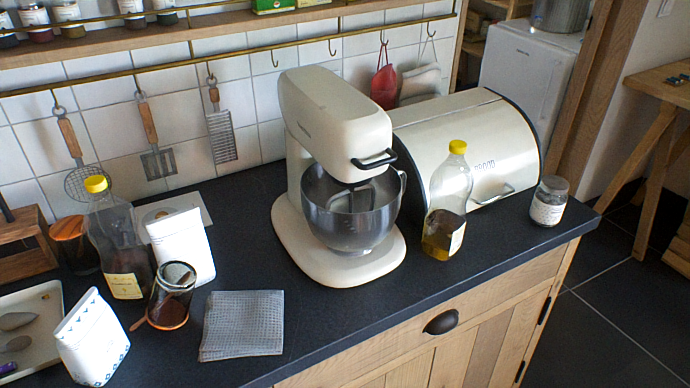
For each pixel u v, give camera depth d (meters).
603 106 2.059
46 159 1.003
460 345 1.180
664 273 2.206
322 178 0.990
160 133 1.099
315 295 0.917
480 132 1.123
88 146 1.032
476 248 1.026
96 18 0.841
